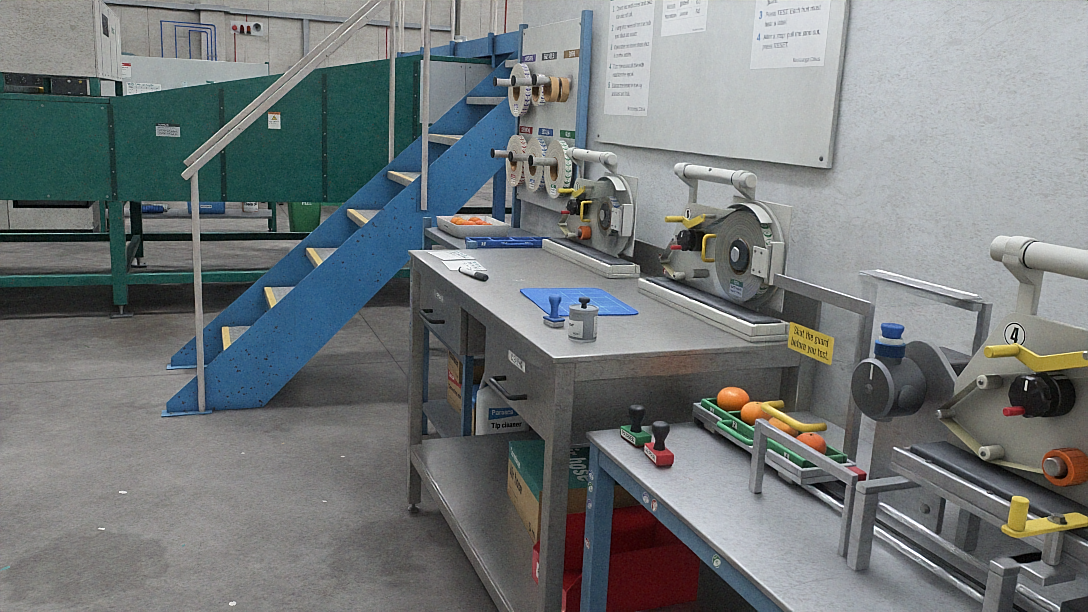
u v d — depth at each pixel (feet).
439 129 15.130
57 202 20.219
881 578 3.865
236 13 59.244
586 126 9.690
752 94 6.810
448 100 18.834
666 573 6.527
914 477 3.896
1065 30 4.402
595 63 9.594
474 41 19.845
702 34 7.454
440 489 8.413
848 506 3.992
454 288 7.499
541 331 6.035
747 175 6.224
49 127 16.264
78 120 16.410
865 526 3.878
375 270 12.908
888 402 4.172
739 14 6.939
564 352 5.534
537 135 10.918
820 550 4.092
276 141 17.748
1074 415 3.425
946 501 4.702
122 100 16.601
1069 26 4.381
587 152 8.738
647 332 6.151
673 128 7.958
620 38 8.891
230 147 17.460
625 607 6.455
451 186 13.058
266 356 12.596
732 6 7.026
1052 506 3.385
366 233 12.747
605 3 9.193
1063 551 3.228
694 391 6.044
